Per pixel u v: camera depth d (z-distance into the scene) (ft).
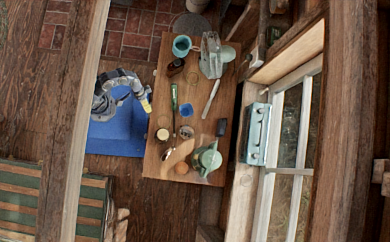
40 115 9.366
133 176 9.424
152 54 9.773
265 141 5.789
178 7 9.969
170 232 9.357
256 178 6.214
